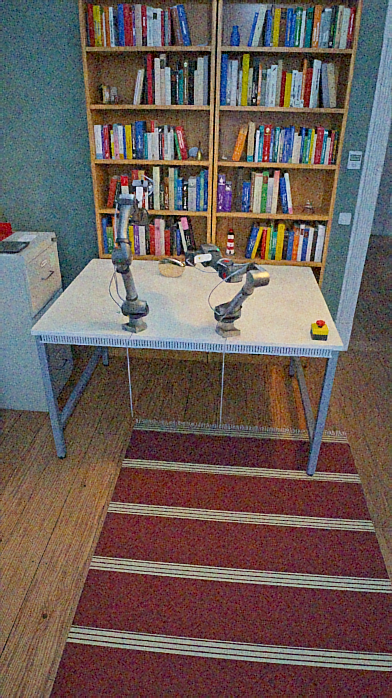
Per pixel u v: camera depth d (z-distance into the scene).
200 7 2.562
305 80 2.477
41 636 1.657
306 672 1.552
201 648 1.625
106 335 2.050
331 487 2.324
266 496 2.269
